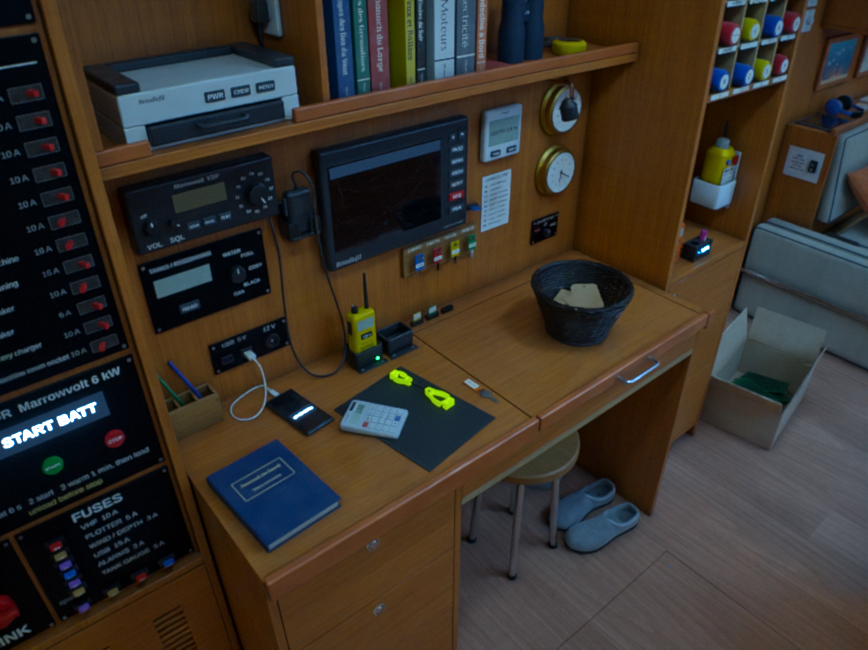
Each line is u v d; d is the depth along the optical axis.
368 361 1.554
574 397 1.445
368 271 1.568
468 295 1.829
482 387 1.488
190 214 1.189
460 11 1.283
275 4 1.162
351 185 1.392
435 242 1.655
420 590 1.424
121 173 0.985
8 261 0.901
